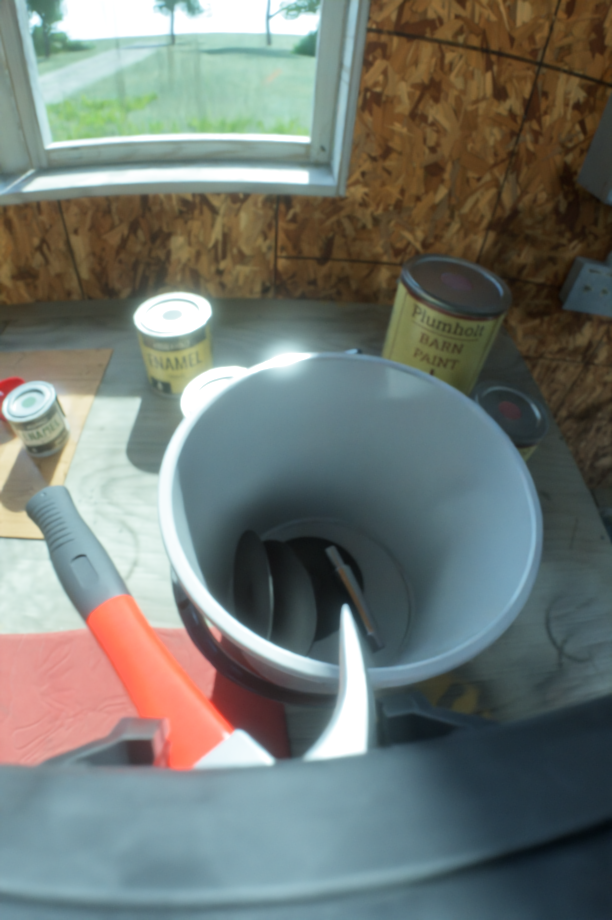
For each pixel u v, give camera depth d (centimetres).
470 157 66.5
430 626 42.0
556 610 50.8
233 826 6.0
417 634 44.9
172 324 61.2
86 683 41.6
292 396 41.2
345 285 87.3
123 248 77.8
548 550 56.3
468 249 80.8
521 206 73.2
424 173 69.1
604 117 57.8
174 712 13.6
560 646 47.9
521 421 54.2
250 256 81.3
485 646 24.1
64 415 59.8
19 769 7.4
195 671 43.9
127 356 74.3
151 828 5.9
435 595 44.5
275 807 6.5
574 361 103.8
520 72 54.7
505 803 5.9
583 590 52.7
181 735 12.7
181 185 68.3
